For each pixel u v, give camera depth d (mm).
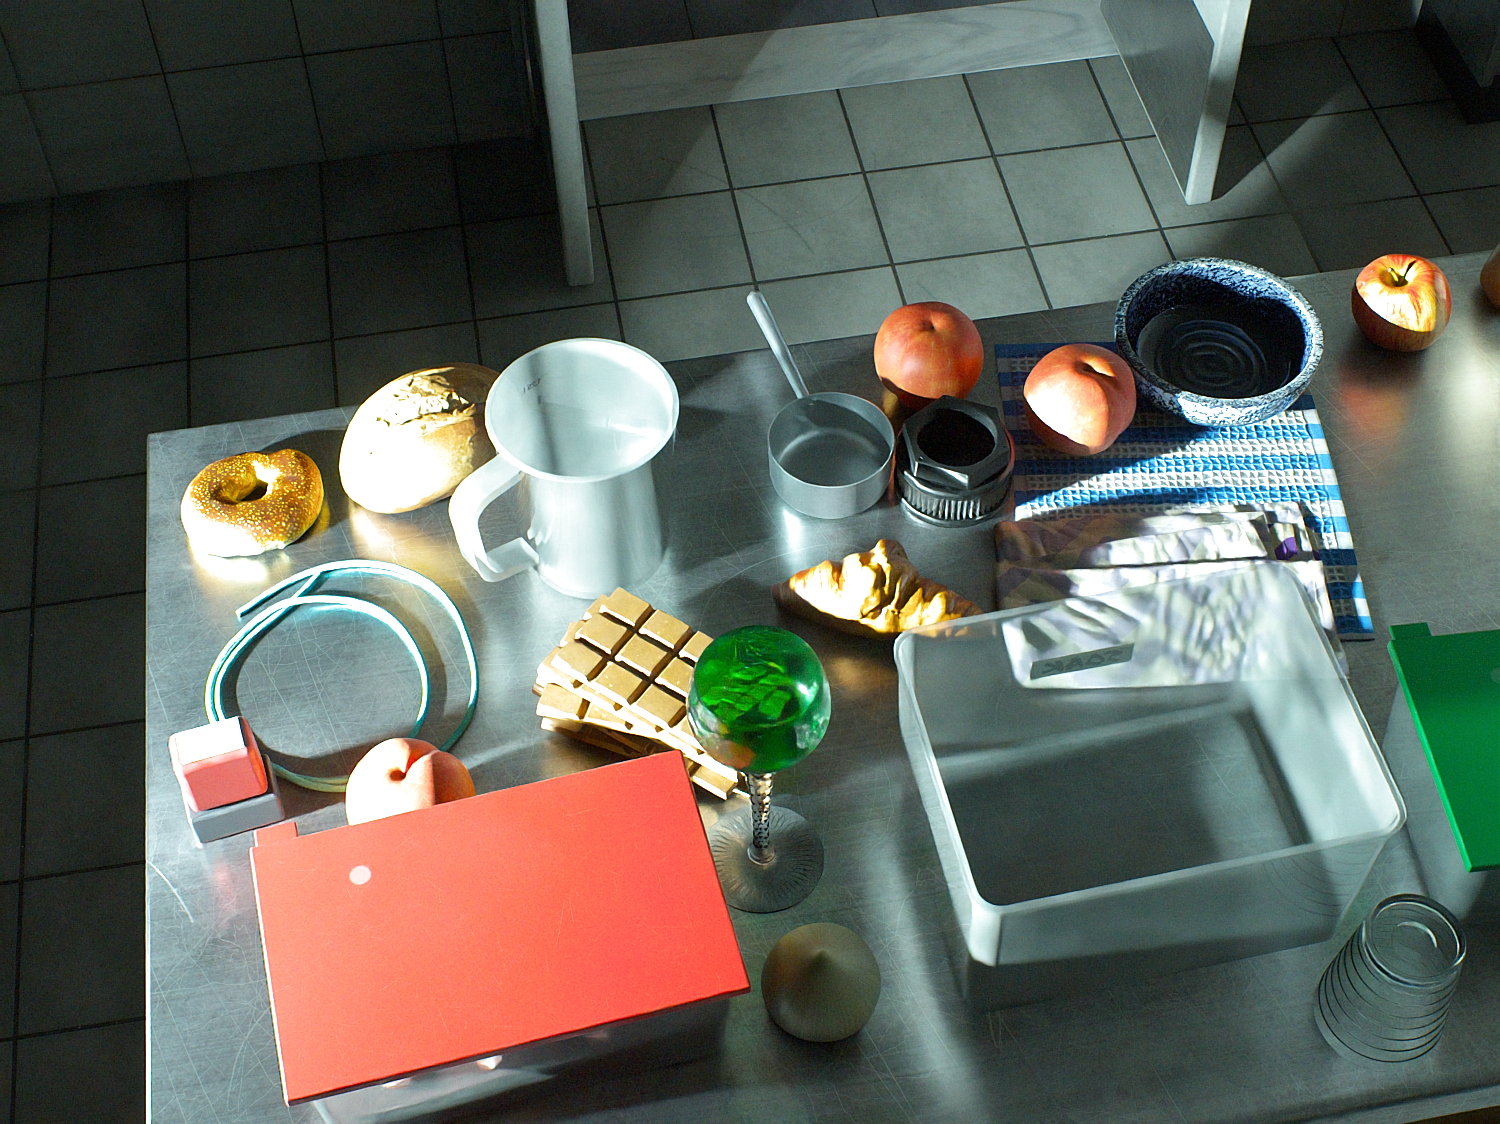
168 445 1606
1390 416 1613
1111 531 1536
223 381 2877
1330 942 1334
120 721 2529
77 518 2728
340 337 2926
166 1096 1276
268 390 2865
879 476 1528
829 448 1595
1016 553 1521
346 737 1439
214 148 3098
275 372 2886
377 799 1324
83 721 2530
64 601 2643
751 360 1656
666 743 1400
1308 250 3016
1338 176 3114
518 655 1481
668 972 1212
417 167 3145
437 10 2980
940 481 1522
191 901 1360
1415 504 1558
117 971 2321
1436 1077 1276
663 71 3275
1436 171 3120
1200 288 1655
